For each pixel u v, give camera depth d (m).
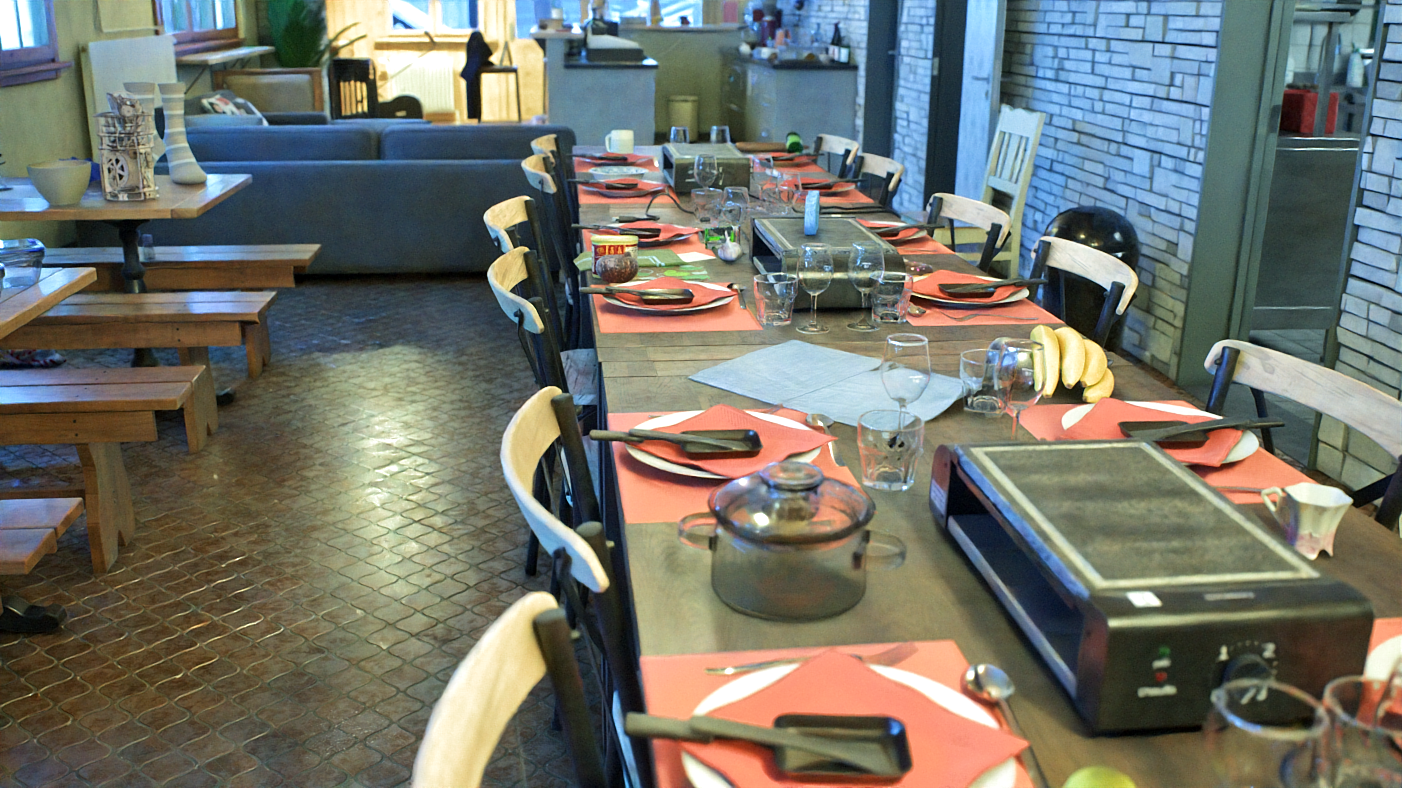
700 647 1.165
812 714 1.009
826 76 9.383
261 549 3.152
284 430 4.020
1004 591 1.222
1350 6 7.714
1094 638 1.007
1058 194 5.681
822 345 2.194
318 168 5.840
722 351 2.149
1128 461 1.325
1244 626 0.995
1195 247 4.453
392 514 3.380
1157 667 0.997
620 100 9.260
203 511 3.379
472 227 6.000
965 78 6.646
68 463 3.710
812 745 0.964
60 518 2.212
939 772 0.955
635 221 3.360
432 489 3.555
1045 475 1.283
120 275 4.382
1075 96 5.502
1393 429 1.598
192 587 2.943
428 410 4.233
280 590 2.937
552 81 9.162
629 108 9.286
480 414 4.200
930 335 2.267
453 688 0.917
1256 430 4.127
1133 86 4.898
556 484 3.605
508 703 0.983
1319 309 4.832
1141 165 4.860
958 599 1.264
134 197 3.878
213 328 3.688
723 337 2.236
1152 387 1.976
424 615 2.832
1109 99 5.163
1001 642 1.179
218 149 5.901
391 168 5.877
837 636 1.188
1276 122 4.344
